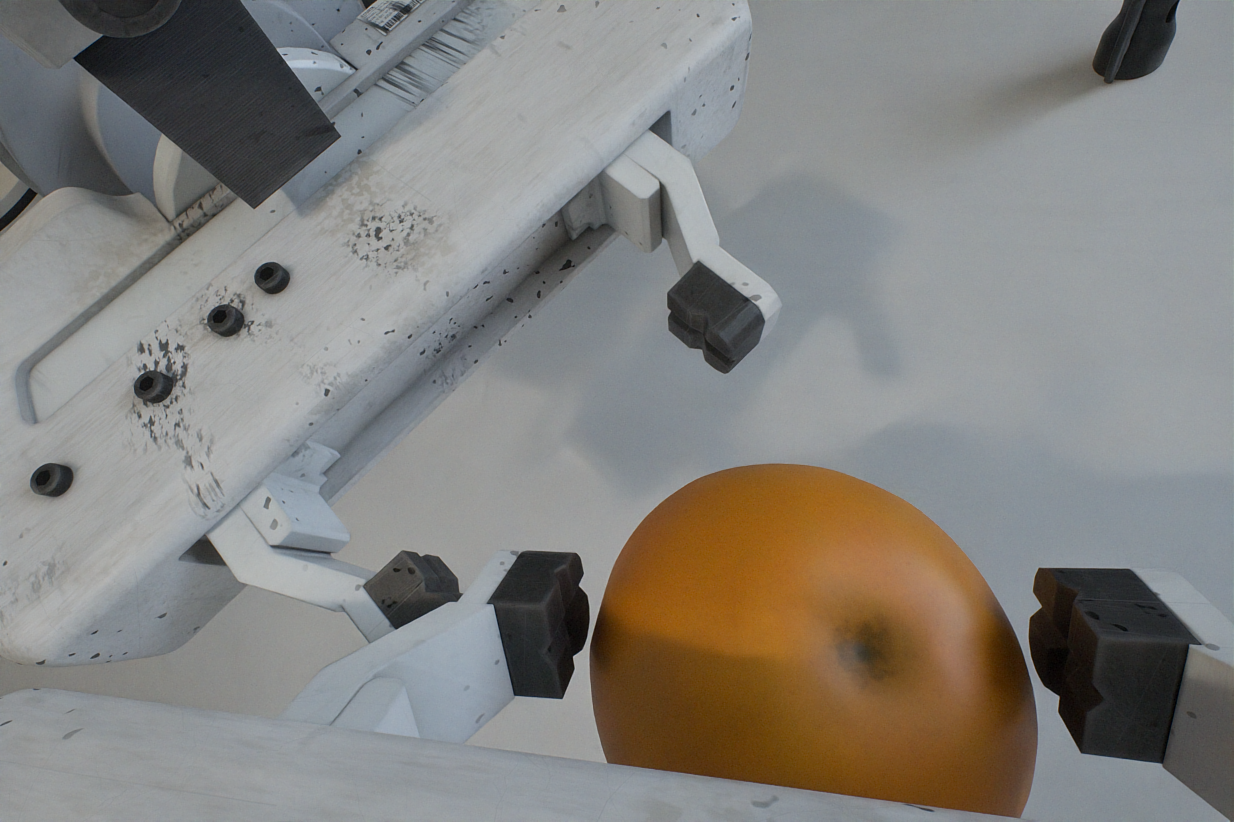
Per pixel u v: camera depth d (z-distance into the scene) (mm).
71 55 96
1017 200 378
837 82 481
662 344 424
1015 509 301
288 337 114
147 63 101
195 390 113
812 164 451
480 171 121
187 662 444
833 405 359
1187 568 267
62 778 57
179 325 119
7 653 104
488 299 140
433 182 121
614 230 147
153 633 121
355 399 129
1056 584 79
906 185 413
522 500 406
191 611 125
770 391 378
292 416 110
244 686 417
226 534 112
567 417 424
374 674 77
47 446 114
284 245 122
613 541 369
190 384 114
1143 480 287
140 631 117
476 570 394
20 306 119
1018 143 396
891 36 483
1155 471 287
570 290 480
